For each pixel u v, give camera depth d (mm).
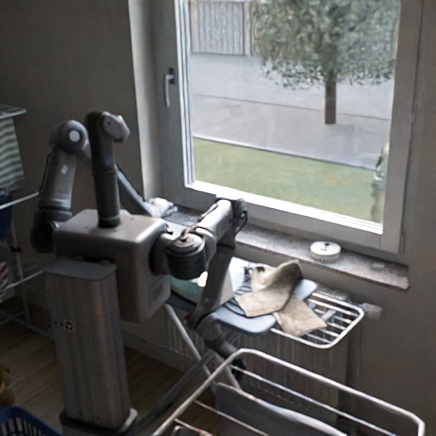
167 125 2848
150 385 3069
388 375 2406
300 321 1942
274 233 2642
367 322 2382
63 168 1779
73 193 3234
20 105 3256
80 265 1561
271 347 2586
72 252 1633
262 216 2664
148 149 2857
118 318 1591
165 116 2837
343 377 2460
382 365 2407
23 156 3395
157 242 1621
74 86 2948
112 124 1554
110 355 1585
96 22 2720
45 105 3130
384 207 2298
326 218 2481
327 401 2495
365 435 2571
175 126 2794
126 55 2677
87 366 1613
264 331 1905
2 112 2836
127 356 3296
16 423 2590
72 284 1522
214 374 1605
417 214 2108
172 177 2941
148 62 2734
